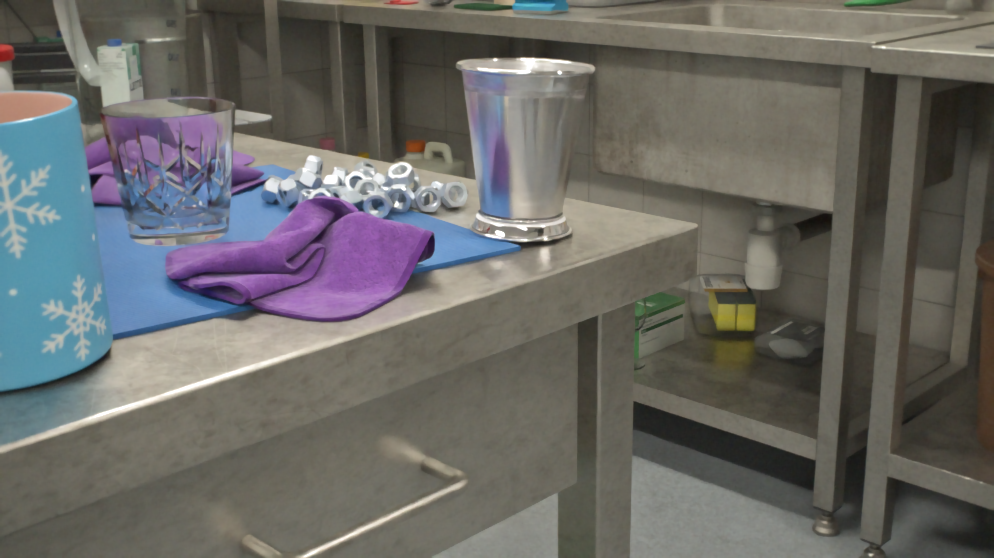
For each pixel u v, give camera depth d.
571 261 0.753
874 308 2.726
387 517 0.661
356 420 0.683
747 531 2.228
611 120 2.383
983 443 2.043
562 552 0.906
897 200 1.910
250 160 1.055
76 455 0.527
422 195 0.869
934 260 2.602
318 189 0.850
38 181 0.542
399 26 2.643
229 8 3.062
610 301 0.782
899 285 1.940
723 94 2.192
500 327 0.710
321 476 0.672
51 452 0.518
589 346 0.841
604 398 0.849
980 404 2.045
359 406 0.683
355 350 0.632
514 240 0.786
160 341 0.622
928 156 2.249
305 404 0.614
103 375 0.578
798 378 2.453
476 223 0.807
